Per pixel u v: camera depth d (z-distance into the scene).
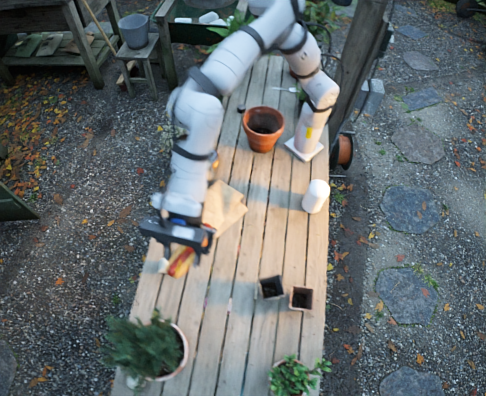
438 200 2.059
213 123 0.510
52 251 1.797
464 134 2.397
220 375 0.820
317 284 0.955
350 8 3.330
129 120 2.331
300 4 0.562
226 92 0.542
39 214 1.920
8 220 1.843
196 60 2.693
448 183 2.131
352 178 2.119
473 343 1.573
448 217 1.986
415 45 3.042
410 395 1.444
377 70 2.739
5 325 1.563
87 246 1.823
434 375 1.492
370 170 2.161
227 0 1.960
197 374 0.819
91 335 1.576
